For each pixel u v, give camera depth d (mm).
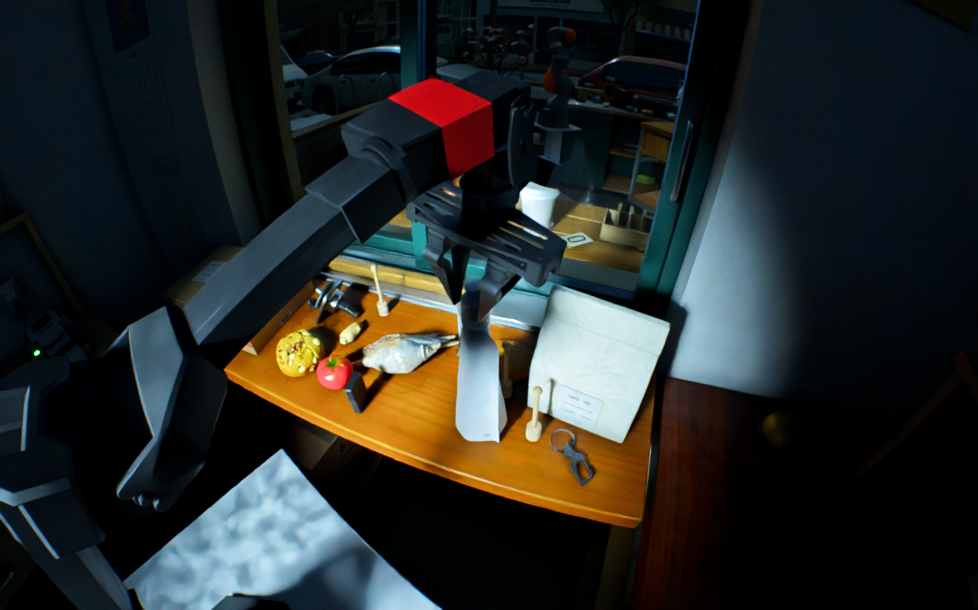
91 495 76
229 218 742
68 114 509
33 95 393
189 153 647
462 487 1248
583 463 497
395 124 199
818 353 557
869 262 439
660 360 660
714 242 503
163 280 1000
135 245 857
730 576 393
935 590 314
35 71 374
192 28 452
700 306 572
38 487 56
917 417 342
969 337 432
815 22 292
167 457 102
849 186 391
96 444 87
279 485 444
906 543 387
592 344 468
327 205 175
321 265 173
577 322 469
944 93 270
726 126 447
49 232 546
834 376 575
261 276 149
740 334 581
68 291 562
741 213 466
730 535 439
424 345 599
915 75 276
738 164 428
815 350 556
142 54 493
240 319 144
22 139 403
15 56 309
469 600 1033
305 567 364
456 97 214
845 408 610
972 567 336
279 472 459
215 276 154
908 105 300
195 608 277
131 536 716
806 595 357
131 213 815
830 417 604
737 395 643
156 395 108
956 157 305
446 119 200
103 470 81
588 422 520
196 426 117
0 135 343
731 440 567
